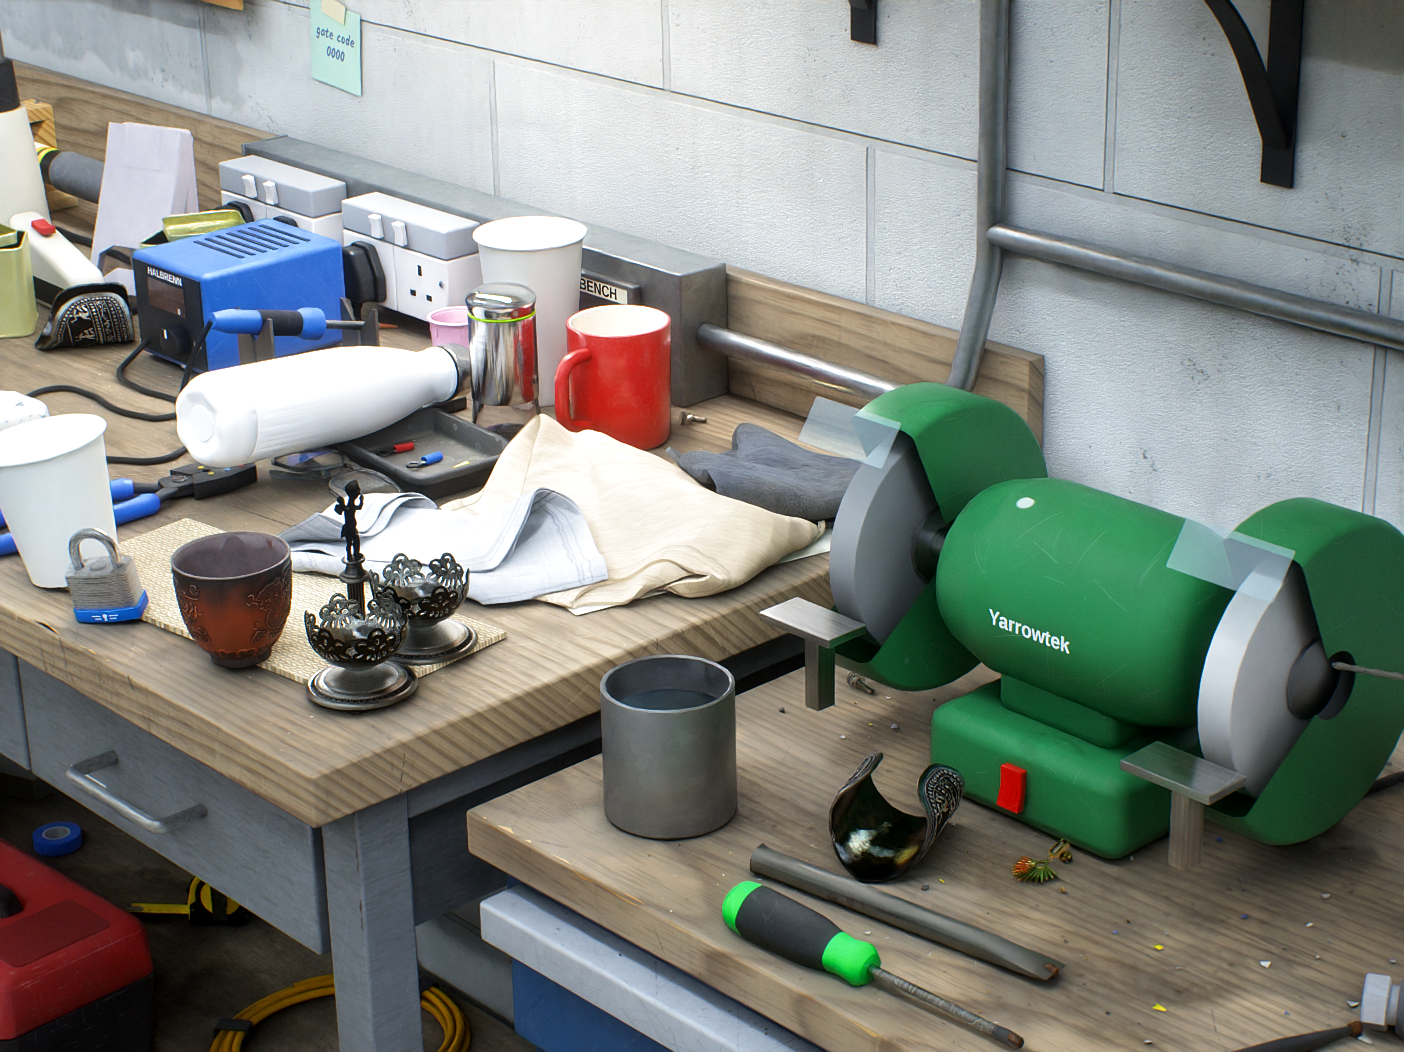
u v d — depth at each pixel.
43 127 2.747
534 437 1.994
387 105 2.470
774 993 1.473
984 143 1.917
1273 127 1.740
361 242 2.353
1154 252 1.860
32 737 1.970
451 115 2.403
